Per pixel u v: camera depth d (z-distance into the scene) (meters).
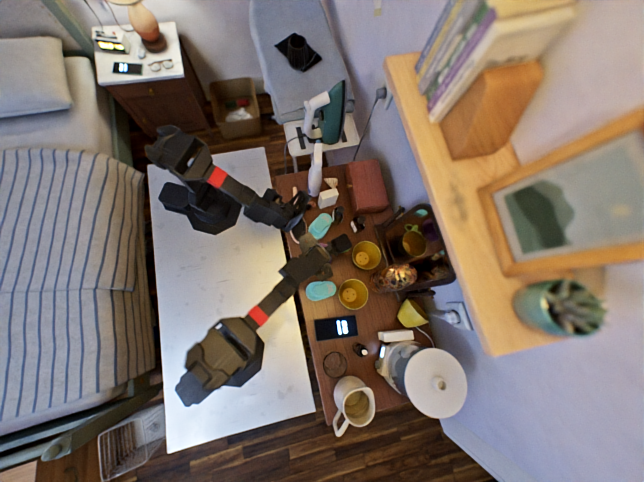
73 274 1.194
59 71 1.409
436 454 1.623
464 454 1.633
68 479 1.267
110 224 1.309
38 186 1.283
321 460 1.580
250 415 0.869
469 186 0.494
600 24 0.378
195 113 1.767
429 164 0.501
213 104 1.922
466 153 0.482
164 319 0.924
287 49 1.158
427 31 0.694
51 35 1.464
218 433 0.852
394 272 0.746
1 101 1.320
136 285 1.348
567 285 0.385
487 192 0.470
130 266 1.347
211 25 1.628
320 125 1.052
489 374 0.734
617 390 0.450
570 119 0.425
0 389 1.104
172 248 0.984
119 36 1.418
